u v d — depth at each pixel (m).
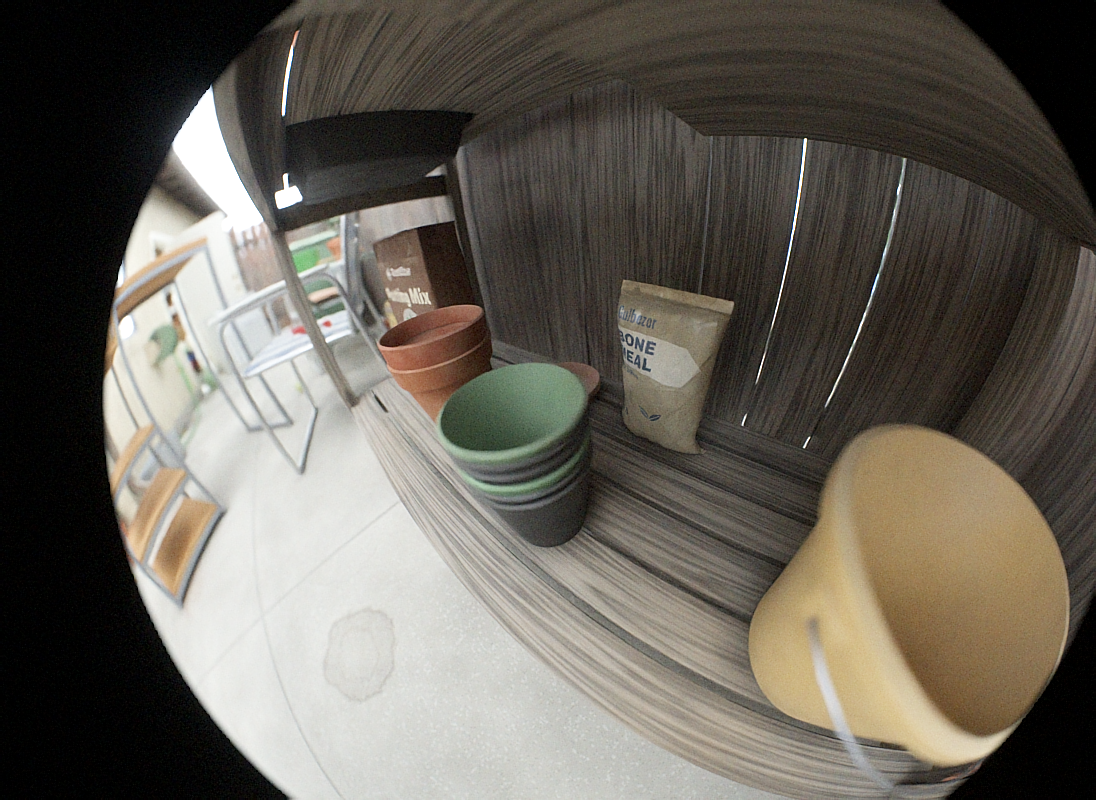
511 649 0.394
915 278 0.276
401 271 0.478
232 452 0.713
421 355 0.291
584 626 0.263
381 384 0.701
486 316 0.908
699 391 0.387
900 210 0.244
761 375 0.520
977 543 0.125
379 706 0.254
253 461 0.692
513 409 0.334
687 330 0.341
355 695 0.253
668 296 0.374
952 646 0.102
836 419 0.464
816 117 0.162
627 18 0.075
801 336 0.436
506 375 0.312
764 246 0.395
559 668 0.225
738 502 0.390
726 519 0.369
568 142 0.463
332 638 0.327
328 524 0.550
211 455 0.668
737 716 0.175
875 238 0.288
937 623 0.134
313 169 0.210
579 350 0.789
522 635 0.251
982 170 0.092
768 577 0.294
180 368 0.738
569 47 0.101
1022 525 0.085
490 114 0.366
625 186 0.466
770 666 0.171
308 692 0.210
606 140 0.427
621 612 0.276
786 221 0.354
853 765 0.094
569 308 0.724
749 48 0.090
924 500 0.177
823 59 0.077
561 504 0.272
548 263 0.680
